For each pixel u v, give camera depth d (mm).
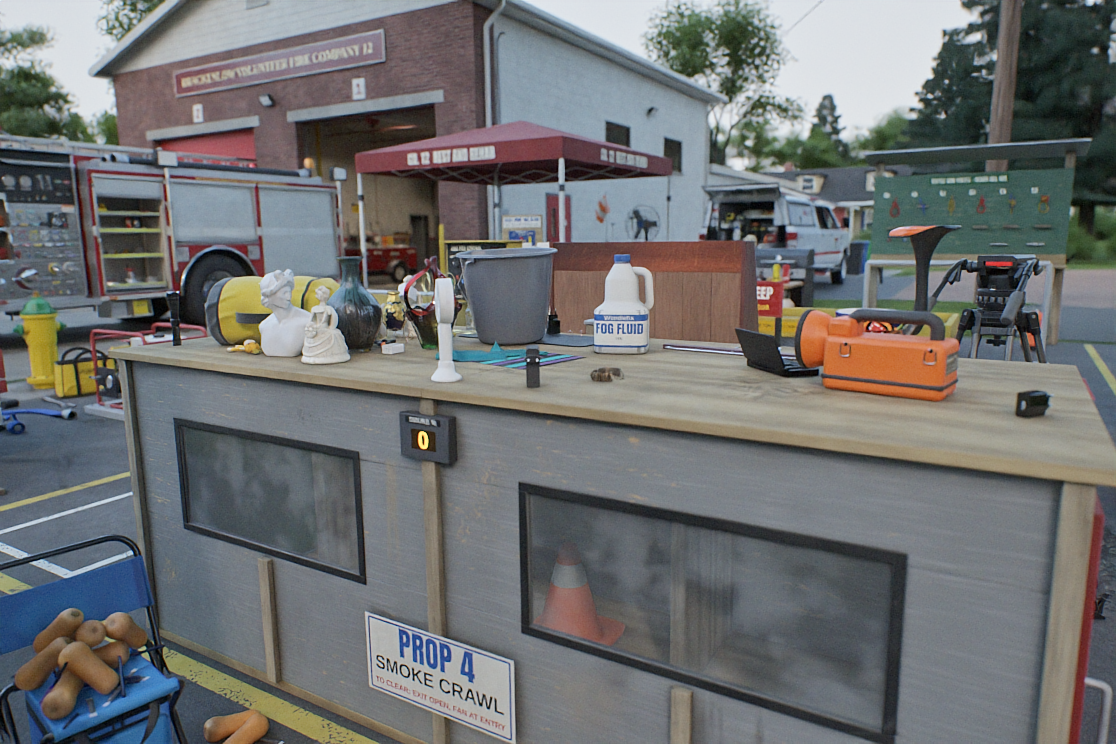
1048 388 1546
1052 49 32366
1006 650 1134
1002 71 12181
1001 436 1185
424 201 28075
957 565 1152
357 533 1836
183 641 2323
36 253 8840
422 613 1766
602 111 16992
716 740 1412
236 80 16007
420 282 21910
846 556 2114
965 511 1135
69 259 9164
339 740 1881
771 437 1242
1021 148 8127
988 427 1241
